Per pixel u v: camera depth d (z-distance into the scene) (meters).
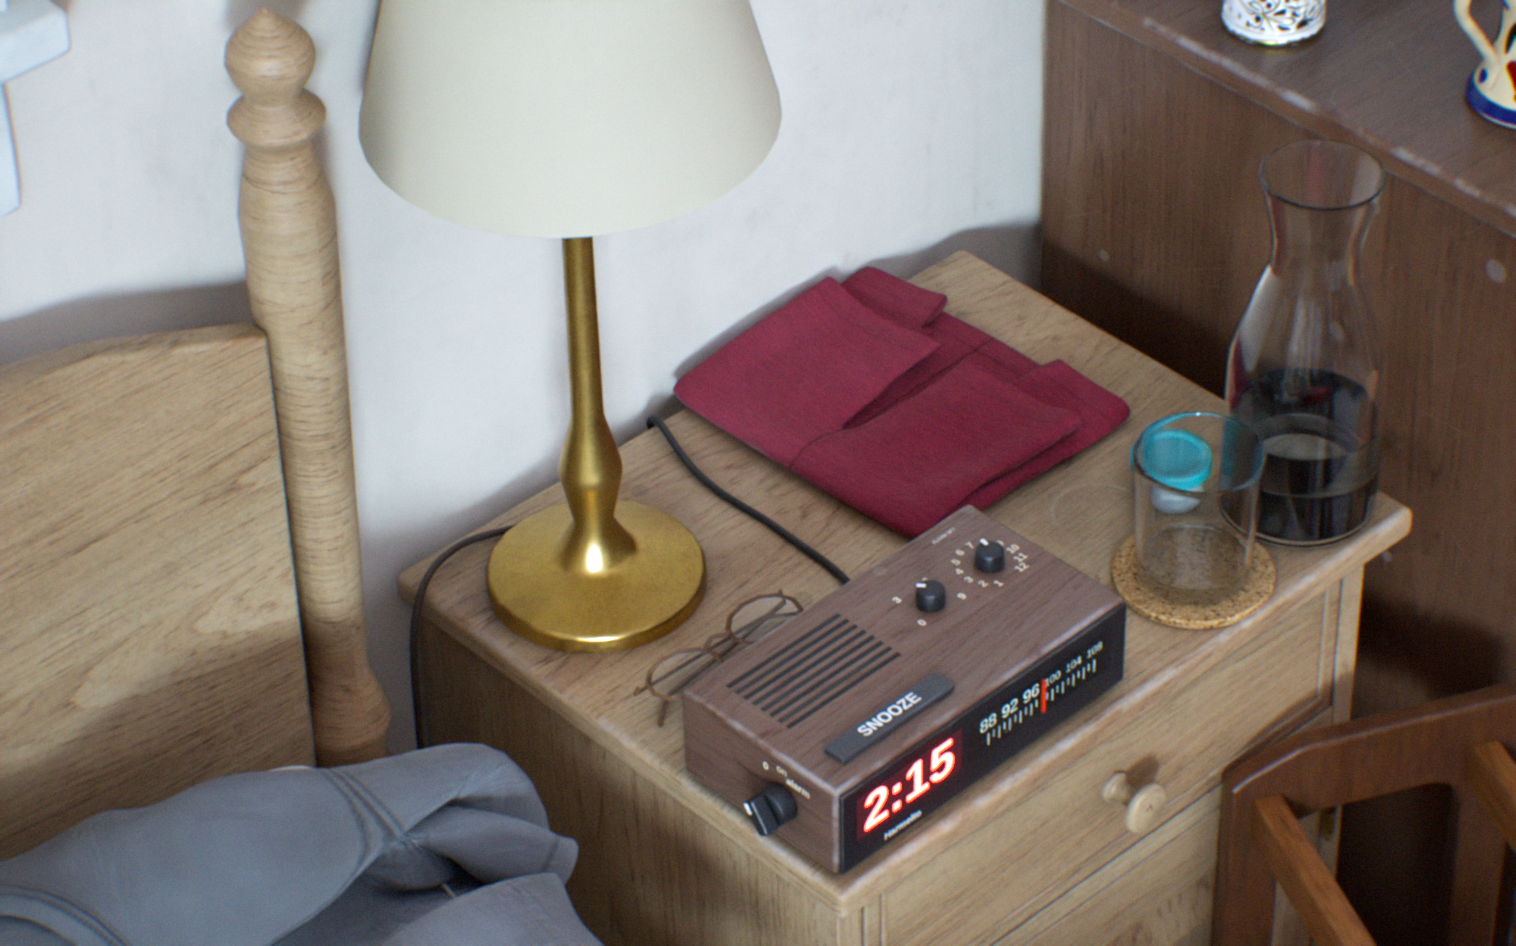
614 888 2.579
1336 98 2.605
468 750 2.319
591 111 2.226
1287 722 2.656
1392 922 2.945
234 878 2.226
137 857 2.222
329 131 2.392
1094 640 2.426
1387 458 2.724
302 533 2.430
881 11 2.697
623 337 2.664
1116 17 2.702
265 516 2.397
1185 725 2.569
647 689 2.483
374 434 2.539
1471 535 2.696
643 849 2.528
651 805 2.496
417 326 2.522
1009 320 2.765
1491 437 2.639
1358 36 2.661
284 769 2.295
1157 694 2.483
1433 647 2.775
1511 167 2.541
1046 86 2.817
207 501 2.358
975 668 2.388
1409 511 2.602
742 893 2.460
